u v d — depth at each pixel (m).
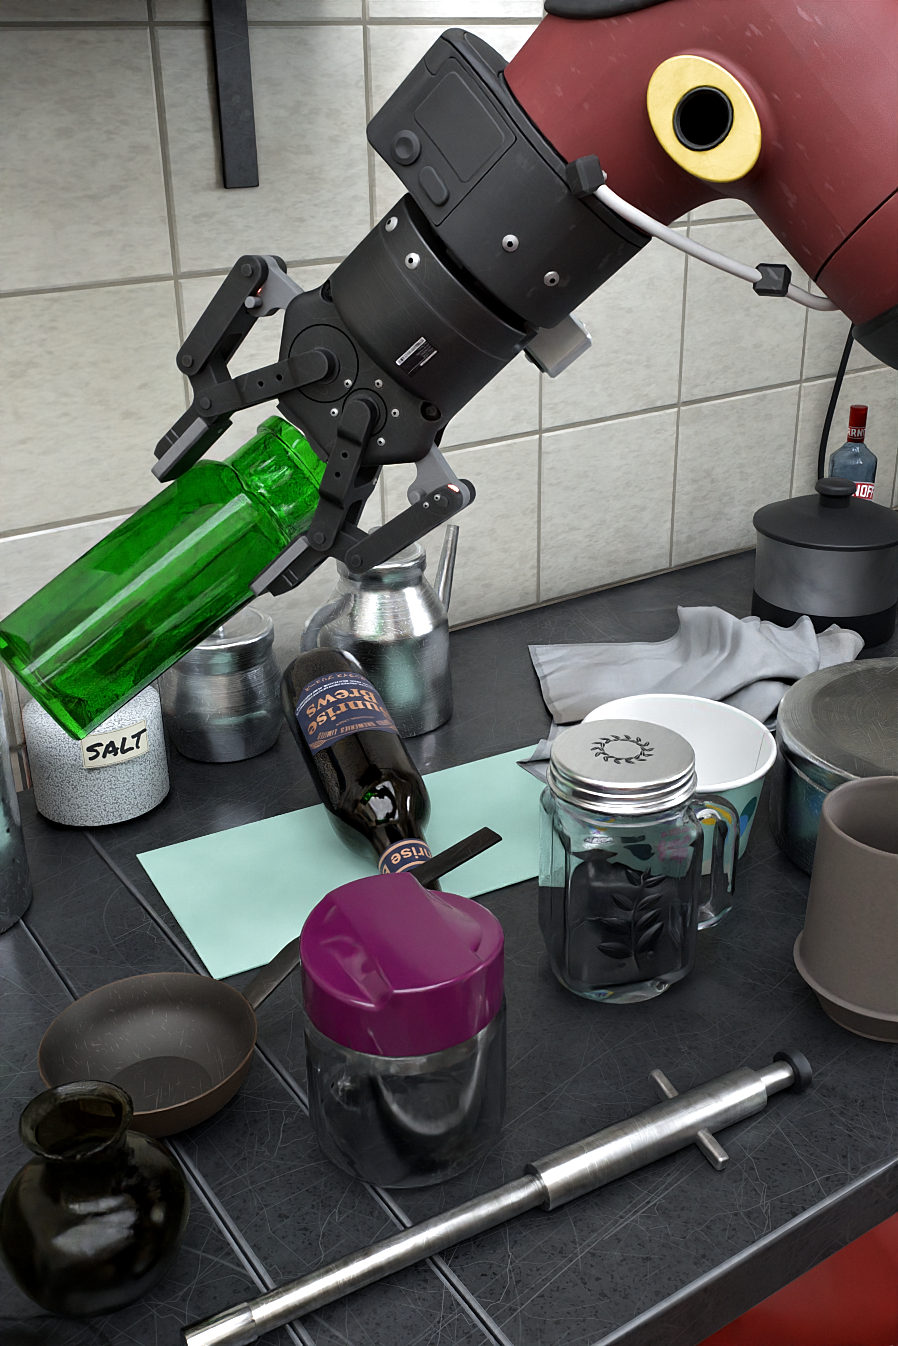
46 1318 0.514
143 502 0.929
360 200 0.943
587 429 1.127
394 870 0.740
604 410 1.131
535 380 1.080
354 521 0.594
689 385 1.175
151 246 0.873
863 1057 0.641
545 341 0.596
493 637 1.106
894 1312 0.998
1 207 0.814
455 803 0.859
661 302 1.126
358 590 0.920
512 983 0.696
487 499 1.094
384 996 0.523
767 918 0.744
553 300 0.513
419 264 0.508
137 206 0.859
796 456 1.283
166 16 0.830
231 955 0.718
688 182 0.482
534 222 0.488
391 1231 0.550
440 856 0.690
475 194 0.491
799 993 0.685
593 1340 0.503
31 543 0.895
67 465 0.890
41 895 0.775
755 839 0.819
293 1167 0.583
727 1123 0.592
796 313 1.218
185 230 0.882
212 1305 0.519
